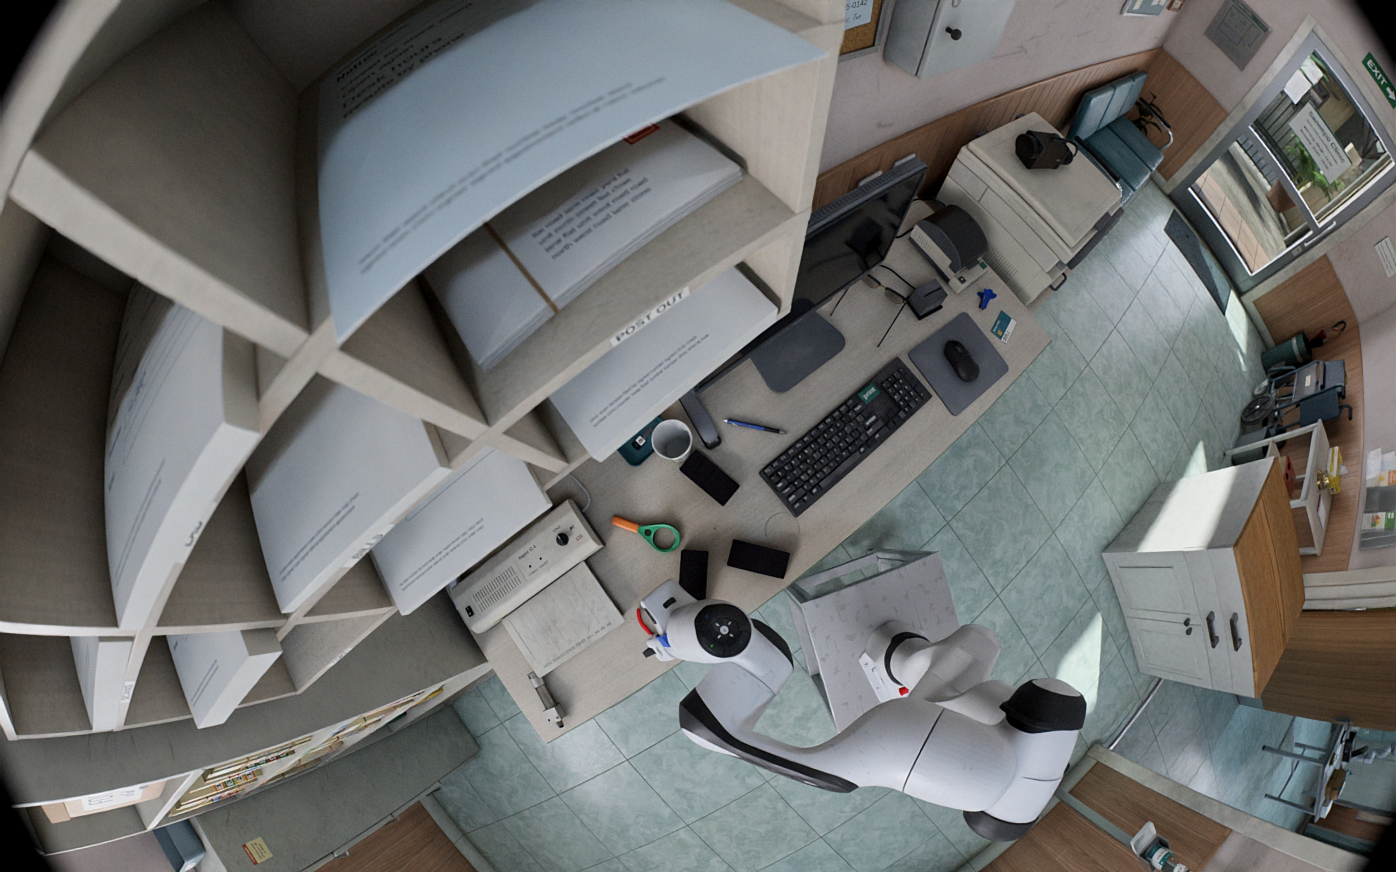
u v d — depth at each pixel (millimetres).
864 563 1472
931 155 1006
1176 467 1543
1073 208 805
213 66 70
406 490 239
